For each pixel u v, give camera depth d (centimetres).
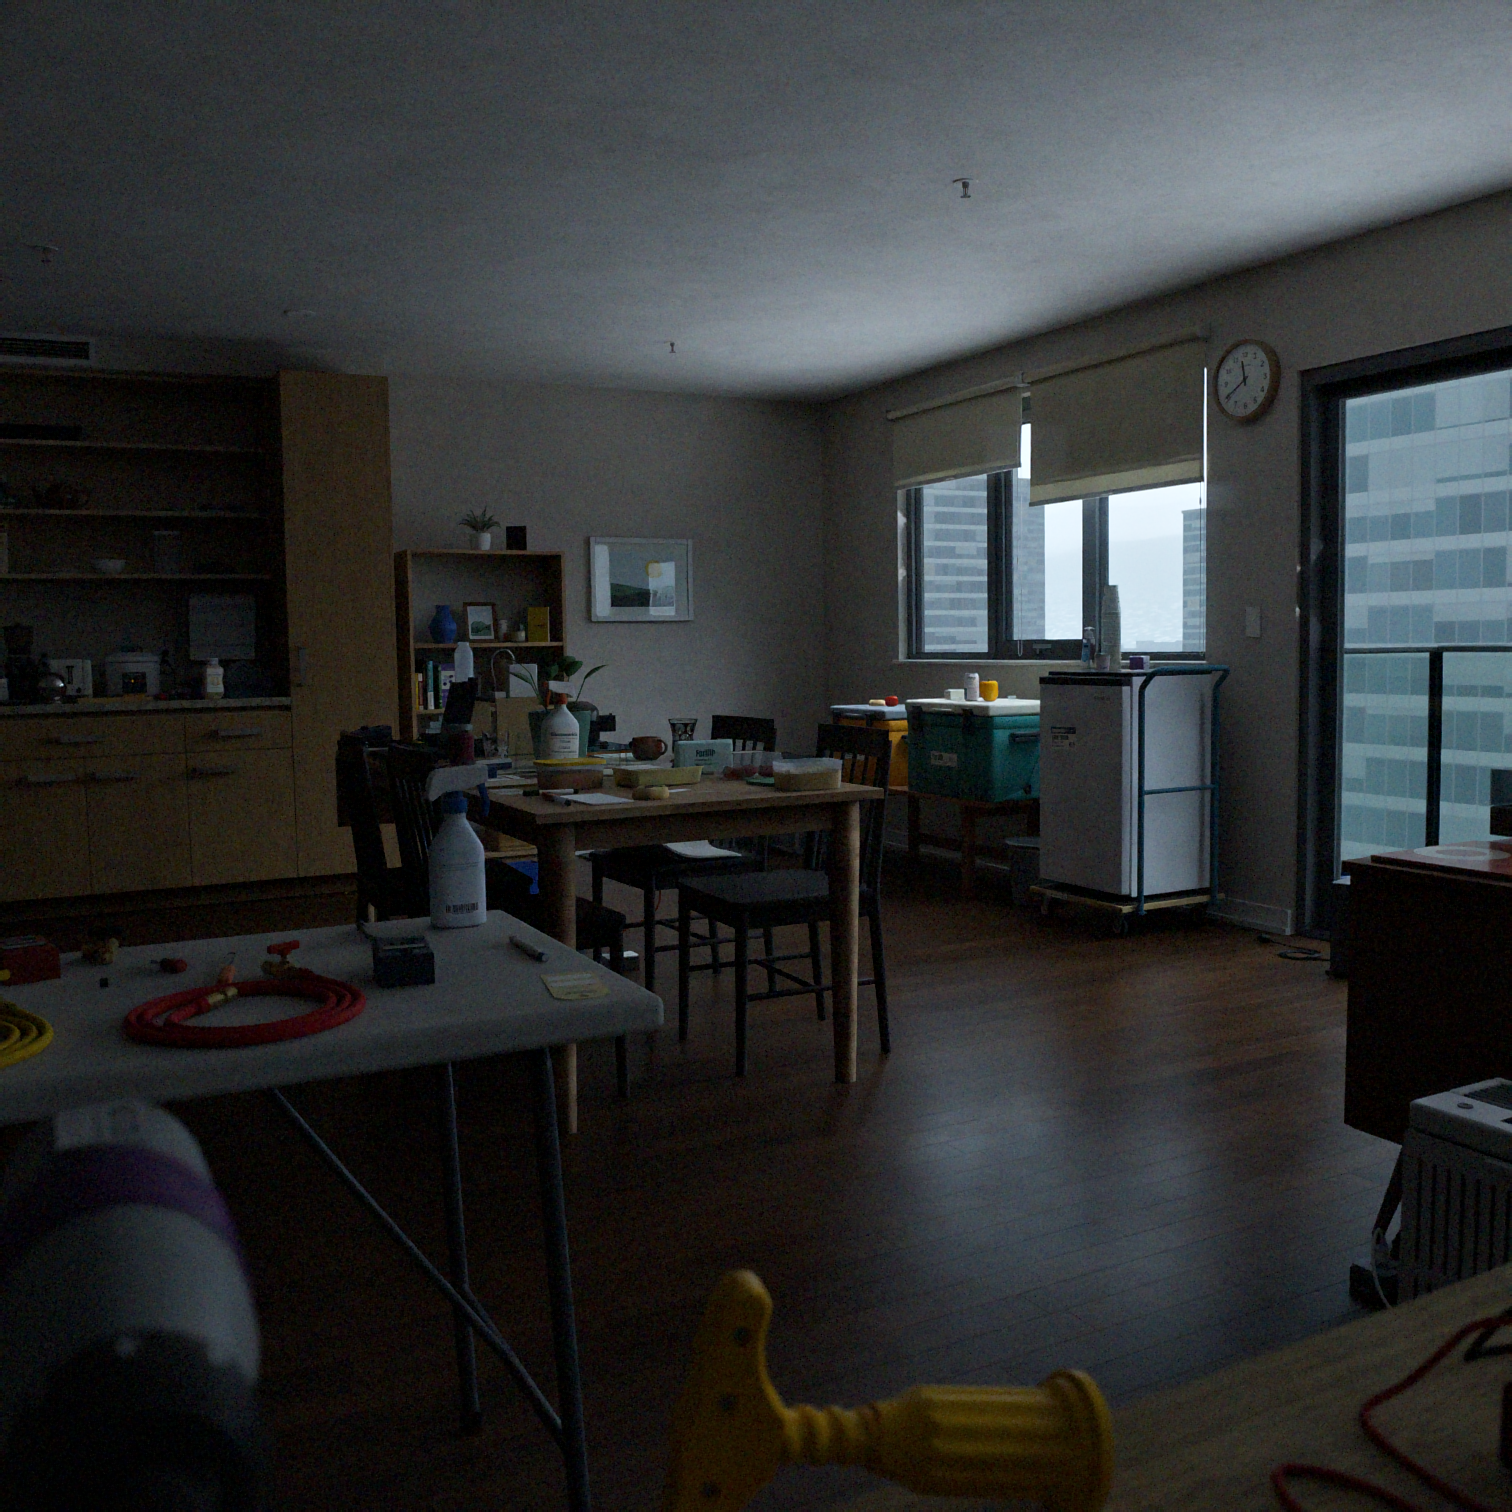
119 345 593.9
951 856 702.1
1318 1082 341.8
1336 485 497.0
